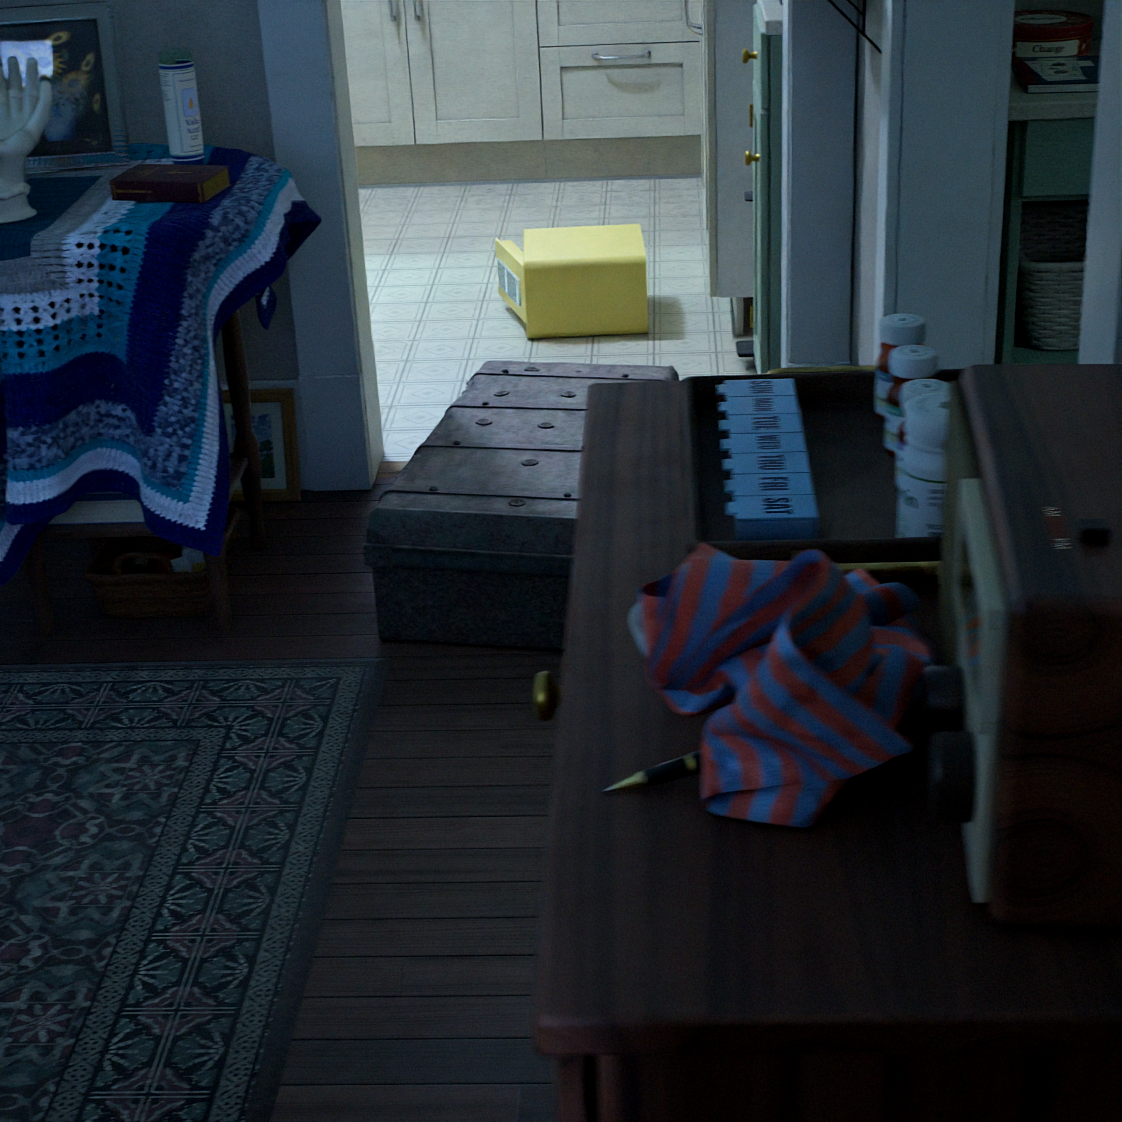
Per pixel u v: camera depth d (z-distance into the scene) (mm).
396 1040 2391
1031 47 3326
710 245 4602
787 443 1256
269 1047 2380
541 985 820
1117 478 865
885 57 2927
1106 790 795
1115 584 772
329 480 3941
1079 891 819
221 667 3274
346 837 2803
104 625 3449
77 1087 2329
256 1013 2440
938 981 810
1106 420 927
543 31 5825
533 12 5801
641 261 4654
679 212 5718
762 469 1219
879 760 871
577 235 4839
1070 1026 789
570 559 3175
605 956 835
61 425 3069
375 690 3185
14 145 3047
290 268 3752
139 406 3091
